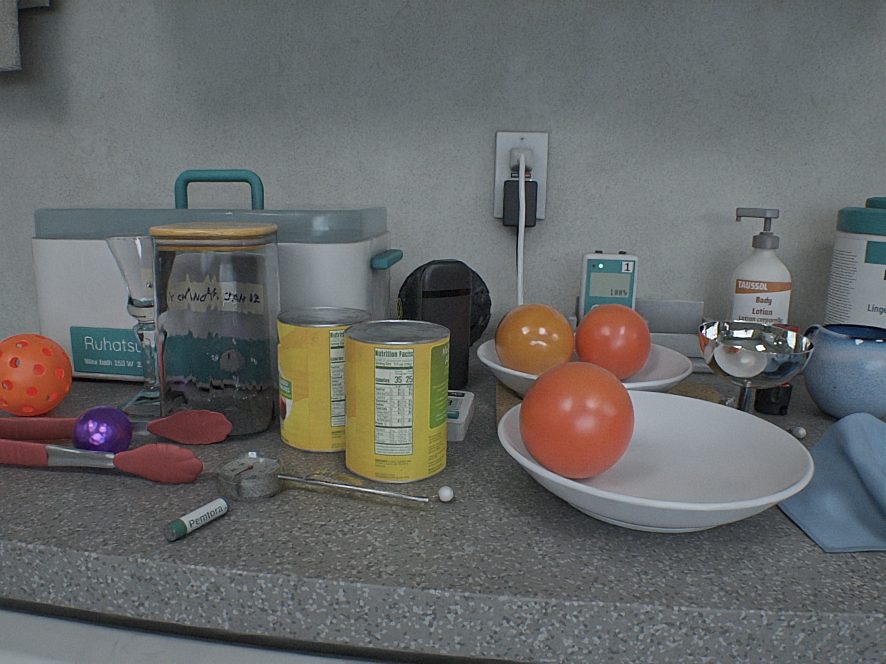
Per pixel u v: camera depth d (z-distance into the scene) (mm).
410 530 397
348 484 457
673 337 765
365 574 350
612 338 629
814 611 315
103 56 918
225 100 911
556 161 874
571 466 418
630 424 419
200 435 519
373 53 872
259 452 465
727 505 346
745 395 526
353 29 869
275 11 876
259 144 919
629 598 330
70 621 390
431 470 469
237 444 523
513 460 502
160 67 912
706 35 814
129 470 448
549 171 878
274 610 351
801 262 861
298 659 365
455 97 872
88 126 944
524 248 905
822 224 846
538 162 872
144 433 512
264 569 352
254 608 353
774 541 383
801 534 390
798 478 385
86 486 441
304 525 400
